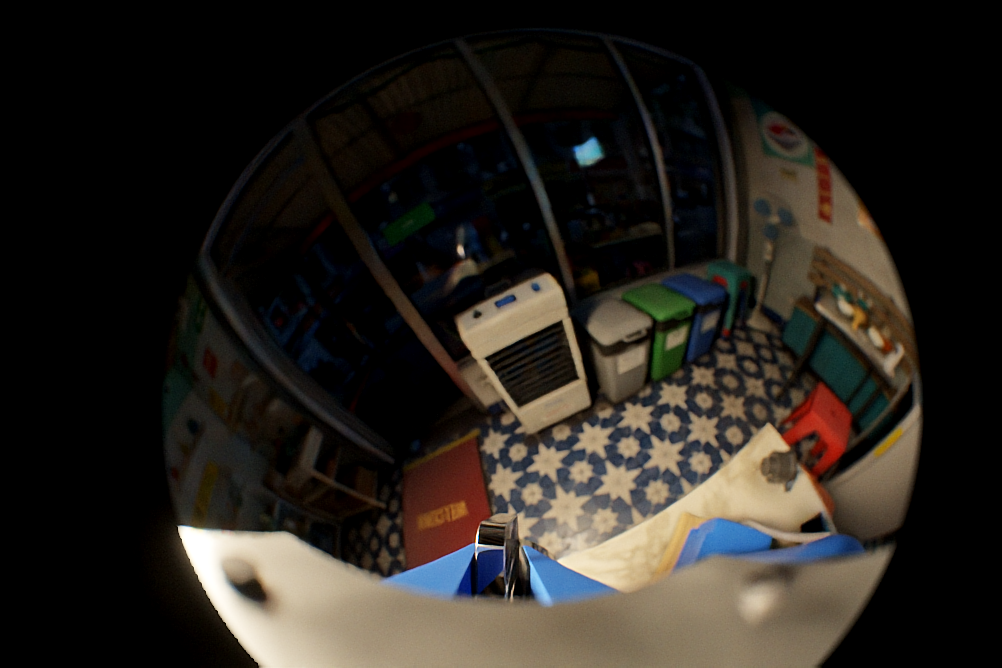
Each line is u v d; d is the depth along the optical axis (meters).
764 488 0.229
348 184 0.743
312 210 0.653
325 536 1.116
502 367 1.208
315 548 0.935
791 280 0.766
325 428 1.073
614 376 1.105
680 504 0.289
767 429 0.280
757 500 0.226
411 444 1.725
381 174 0.916
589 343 1.132
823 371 0.641
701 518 0.254
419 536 1.150
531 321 0.792
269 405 0.619
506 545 0.133
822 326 0.497
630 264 1.961
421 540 1.128
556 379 1.098
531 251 3.682
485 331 0.759
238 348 0.337
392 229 0.613
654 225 1.246
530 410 1.147
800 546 0.051
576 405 1.244
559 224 3.144
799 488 0.184
